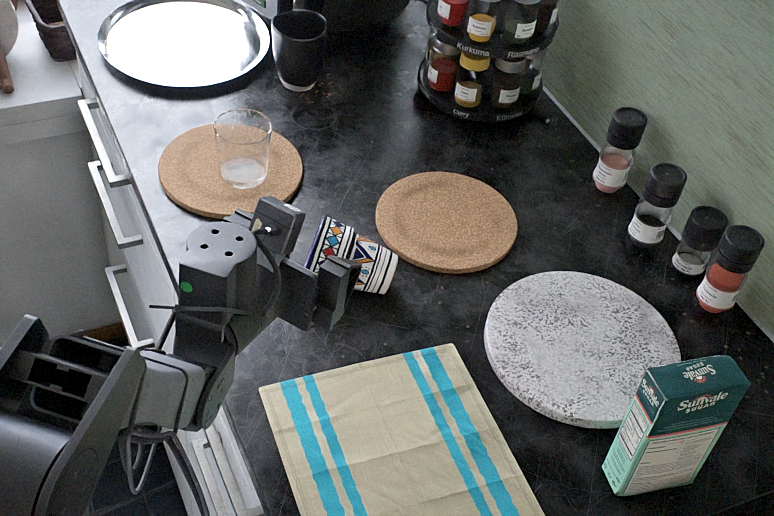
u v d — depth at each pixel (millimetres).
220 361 884
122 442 683
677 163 1314
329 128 1452
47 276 2087
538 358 1156
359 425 1088
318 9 1518
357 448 1067
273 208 917
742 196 1219
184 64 1528
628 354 1173
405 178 1372
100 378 621
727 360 968
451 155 1432
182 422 794
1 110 1752
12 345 627
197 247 848
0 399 627
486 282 1258
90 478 620
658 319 1216
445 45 1428
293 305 970
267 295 929
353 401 1110
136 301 1832
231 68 1532
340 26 1541
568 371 1147
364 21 1549
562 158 1447
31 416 2123
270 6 1515
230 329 892
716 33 1196
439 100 1471
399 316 1205
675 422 964
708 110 1238
